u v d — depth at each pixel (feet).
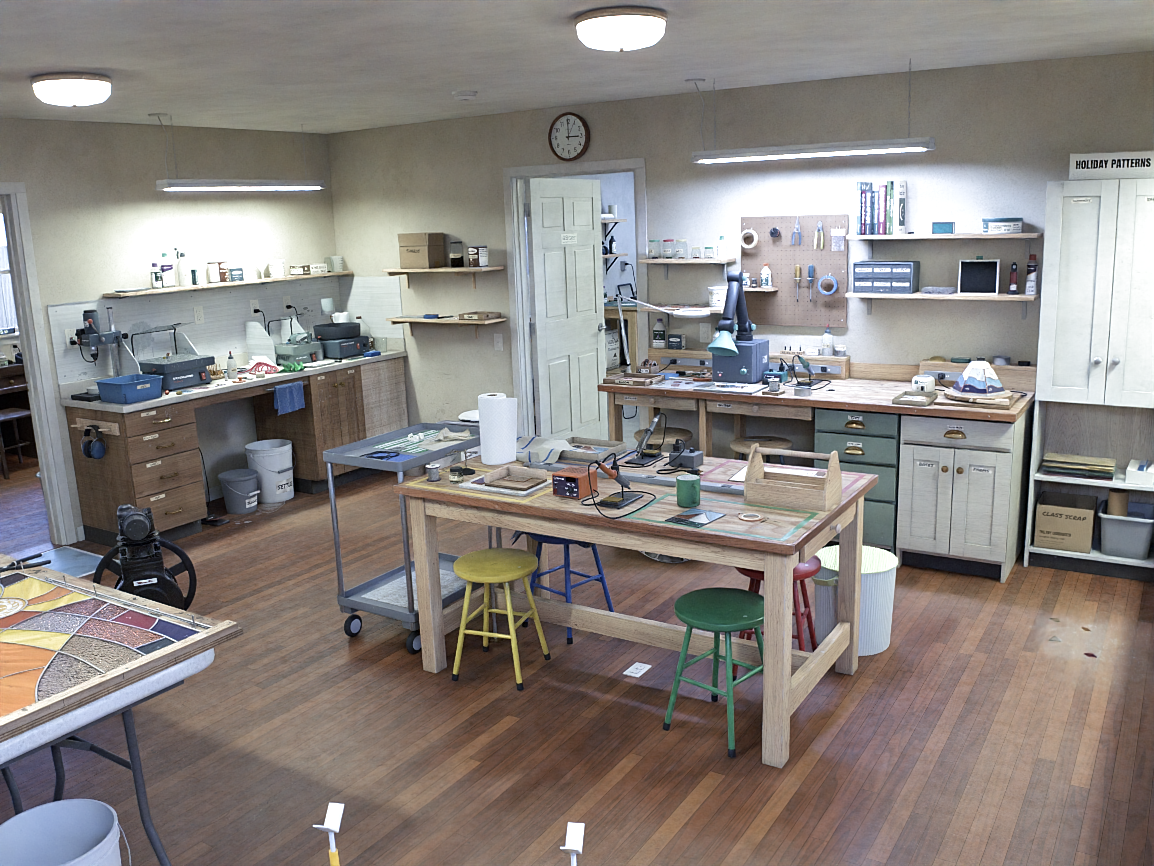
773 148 15.965
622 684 12.329
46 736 6.741
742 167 18.013
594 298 23.776
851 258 17.282
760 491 10.930
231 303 21.473
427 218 22.238
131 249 19.321
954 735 10.764
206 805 9.949
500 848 9.136
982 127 15.674
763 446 16.851
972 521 15.103
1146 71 14.257
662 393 17.290
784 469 12.320
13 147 17.120
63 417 18.429
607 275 34.951
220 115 18.615
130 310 19.404
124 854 9.150
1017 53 14.346
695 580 15.756
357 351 22.563
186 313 20.520
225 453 21.730
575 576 16.139
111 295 18.720
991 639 13.127
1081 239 14.259
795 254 17.728
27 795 10.163
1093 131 14.818
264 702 12.153
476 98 17.974
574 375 23.258
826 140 17.082
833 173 17.139
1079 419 15.725
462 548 17.732
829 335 17.560
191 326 20.655
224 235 21.177
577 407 23.496
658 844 9.109
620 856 8.956
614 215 34.094
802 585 12.427
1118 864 8.443
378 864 8.949
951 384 16.487
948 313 16.581
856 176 16.935
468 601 12.439
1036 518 15.546
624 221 34.206
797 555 10.154
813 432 18.339
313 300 23.479
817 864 8.713
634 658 13.049
